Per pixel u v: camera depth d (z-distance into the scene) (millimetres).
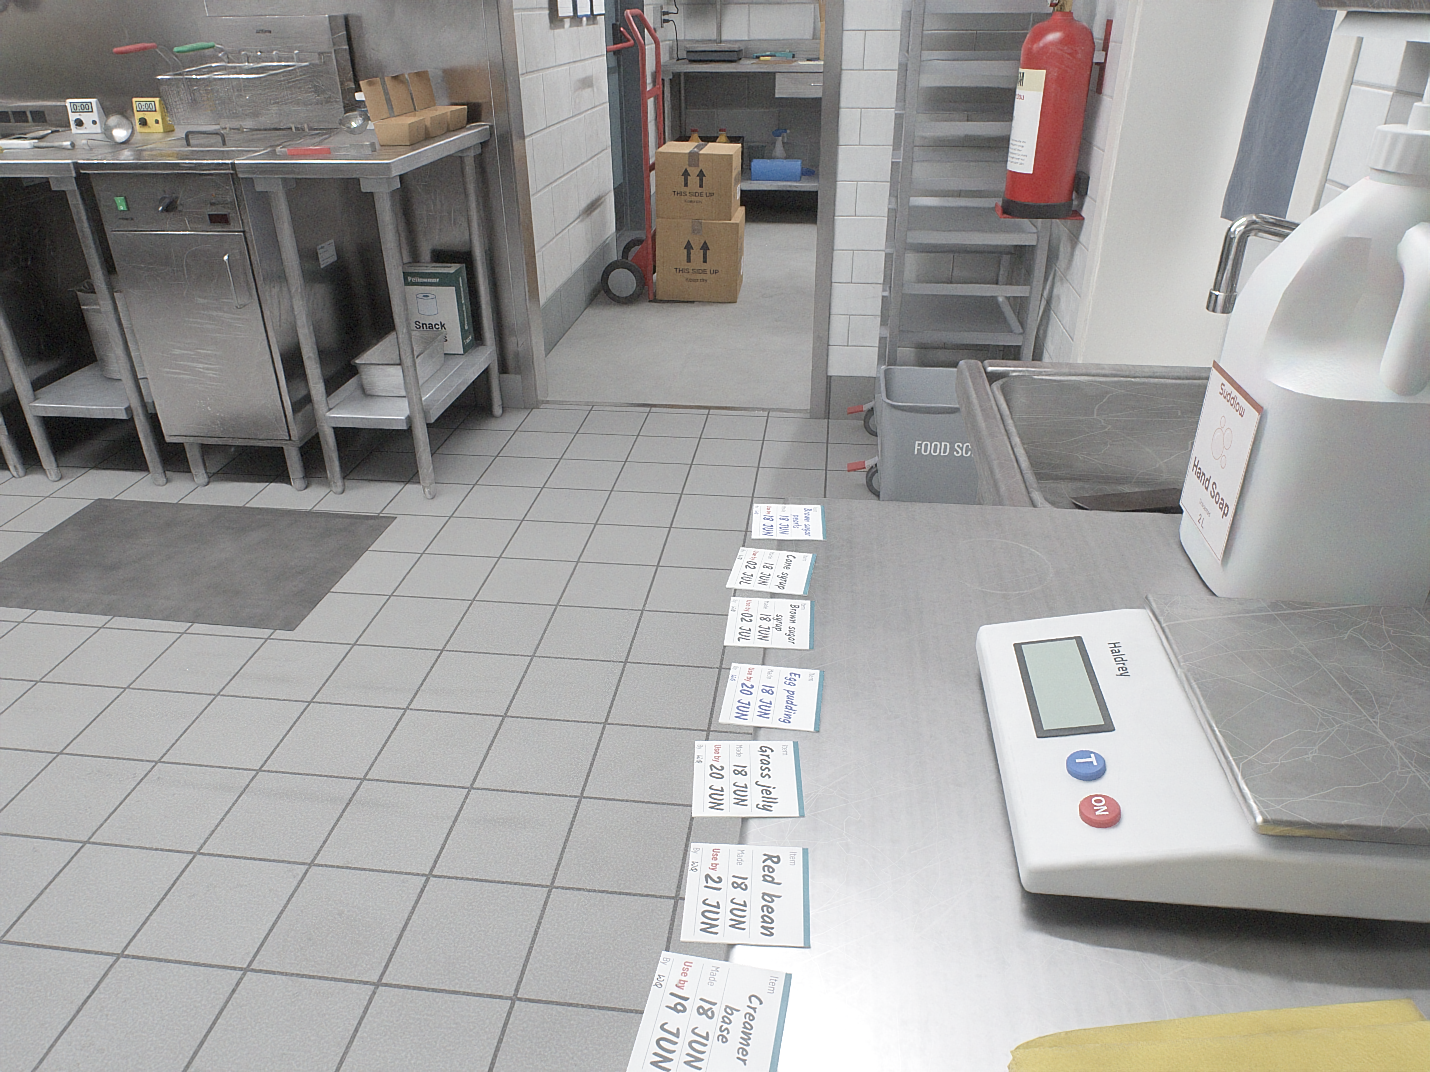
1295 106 1663
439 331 2972
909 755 473
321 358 2803
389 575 2396
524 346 3253
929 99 2769
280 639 2159
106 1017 1352
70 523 2619
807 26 6023
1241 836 372
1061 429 1112
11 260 2783
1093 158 2082
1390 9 797
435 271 2969
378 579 2380
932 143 2822
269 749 1841
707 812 440
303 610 2251
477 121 2937
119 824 1673
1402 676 438
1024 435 1120
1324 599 558
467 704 1956
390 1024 1343
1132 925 385
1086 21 2192
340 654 2108
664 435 3146
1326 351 521
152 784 1759
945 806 443
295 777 1774
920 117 2794
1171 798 394
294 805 1712
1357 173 1014
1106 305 2042
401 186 3055
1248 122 1814
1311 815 364
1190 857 370
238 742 1859
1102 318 2056
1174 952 373
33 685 2018
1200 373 1081
